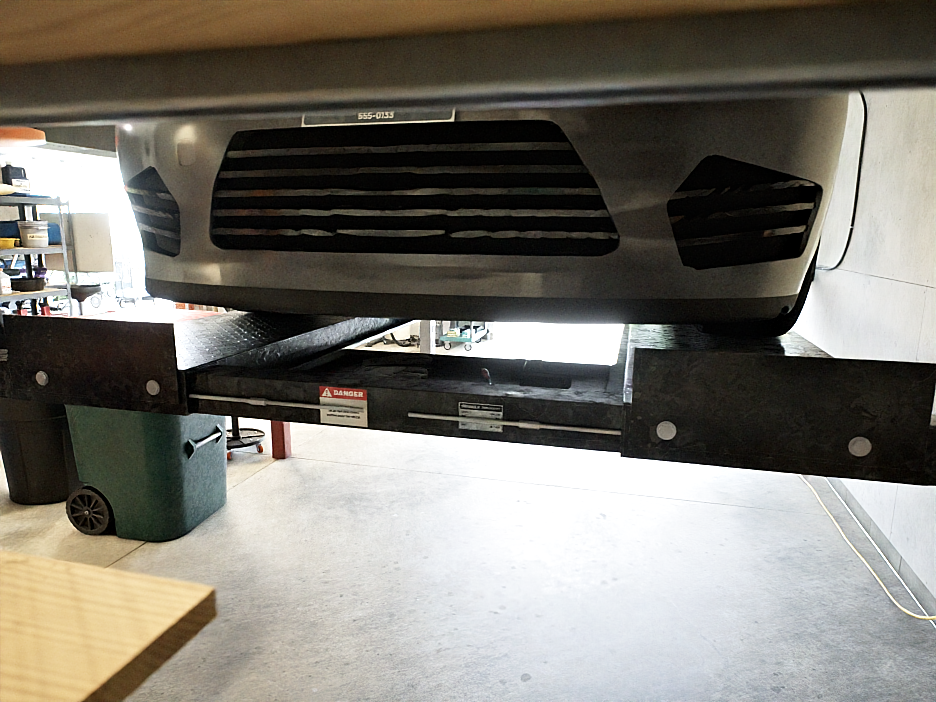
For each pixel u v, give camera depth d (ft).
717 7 0.710
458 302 4.122
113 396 4.813
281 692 7.073
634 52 0.756
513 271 4.066
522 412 4.097
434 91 0.833
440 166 3.937
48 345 4.884
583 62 0.772
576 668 7.500
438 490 12.576
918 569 8.920
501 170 3.870
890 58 0.692
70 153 28.869
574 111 3.704
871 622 8.418
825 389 3.522
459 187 3.986
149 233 5.910
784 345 5.805
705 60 0.738
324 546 10.329
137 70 0.930
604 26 0.759
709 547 10.392
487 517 11.416
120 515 10.400
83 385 4.868
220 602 8.761
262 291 4.537
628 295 4.013
